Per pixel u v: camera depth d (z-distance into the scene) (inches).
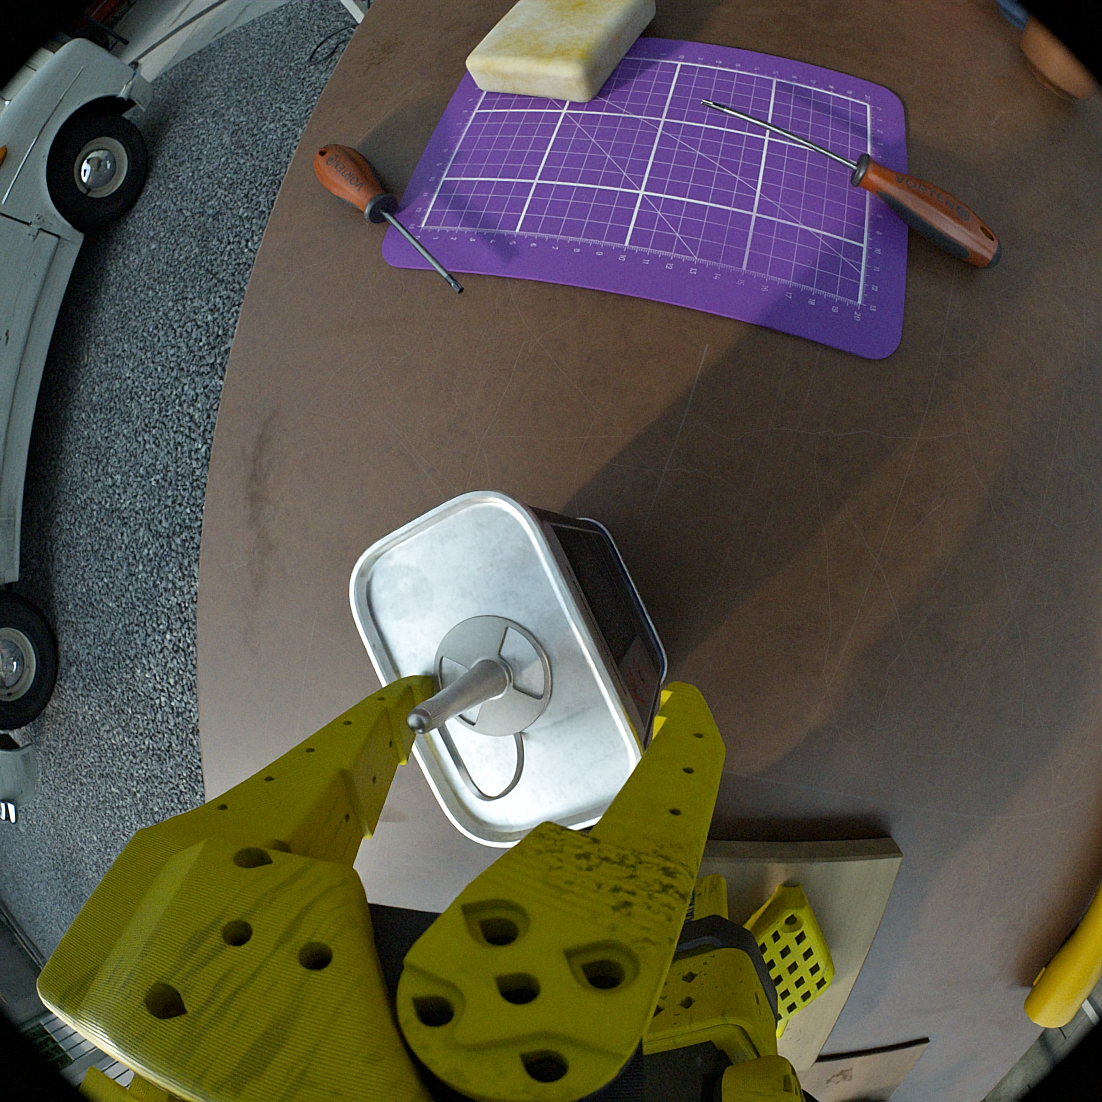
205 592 10.42
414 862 9.24
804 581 7.68
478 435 8.87
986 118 6.25
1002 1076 5.47
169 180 49.82
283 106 44.71
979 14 5.60
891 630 7.33
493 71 7.78
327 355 9.62
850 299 7.31
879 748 7.34
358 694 9.44
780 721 7.75
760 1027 3.37
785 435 7.73
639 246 8.11
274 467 9.90
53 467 54.22
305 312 9.79
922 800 7.10
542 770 4.38
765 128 6.76
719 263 7.80
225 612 10.26
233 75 48.40
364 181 8.56
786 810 7.69
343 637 9.50
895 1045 6.73
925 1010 6.65
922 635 7.20
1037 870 6.28
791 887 6.87
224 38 51.12
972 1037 6.14
